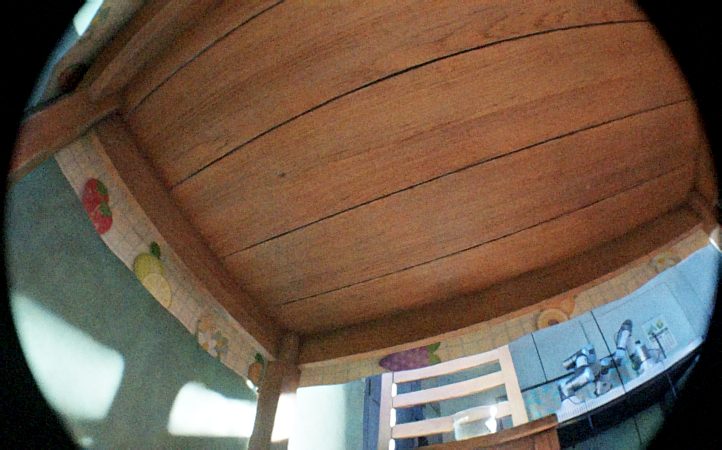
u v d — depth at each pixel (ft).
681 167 1.267
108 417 1.056
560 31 1.006
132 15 0.986
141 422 1.246
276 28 1.102
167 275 1.773
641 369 3.660
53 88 0.940
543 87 1.178
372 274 1.841
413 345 1.833
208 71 1.201
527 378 7.886
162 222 1.467
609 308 7.994
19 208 0.892
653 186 1.382
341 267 1.820
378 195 1.549
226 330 2.140
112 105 1.149
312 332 2.187
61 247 1.158
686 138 1.146
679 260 1.350
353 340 2.012
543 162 1.391
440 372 2.857
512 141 1.347
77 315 1.148
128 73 1.066
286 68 1.209
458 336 1.930
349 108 1.310
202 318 1.951
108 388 1.154
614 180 1.399
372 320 2.079
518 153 1.378
